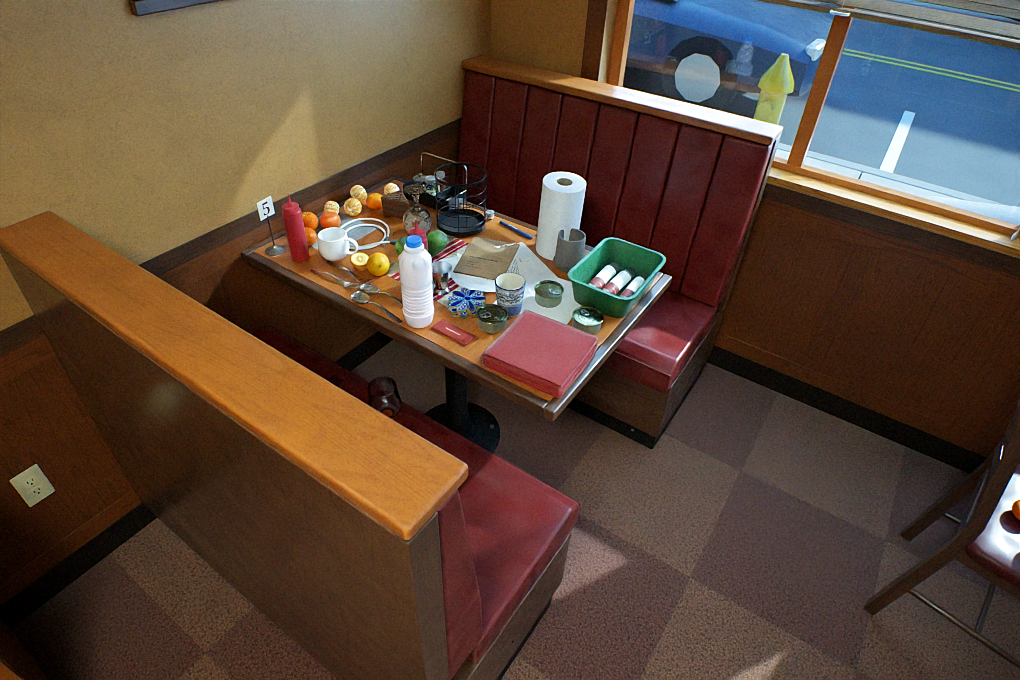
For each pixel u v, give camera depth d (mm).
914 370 2114
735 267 2178
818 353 2296
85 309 1081
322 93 1842
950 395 2083
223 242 1748
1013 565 1384
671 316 2118
